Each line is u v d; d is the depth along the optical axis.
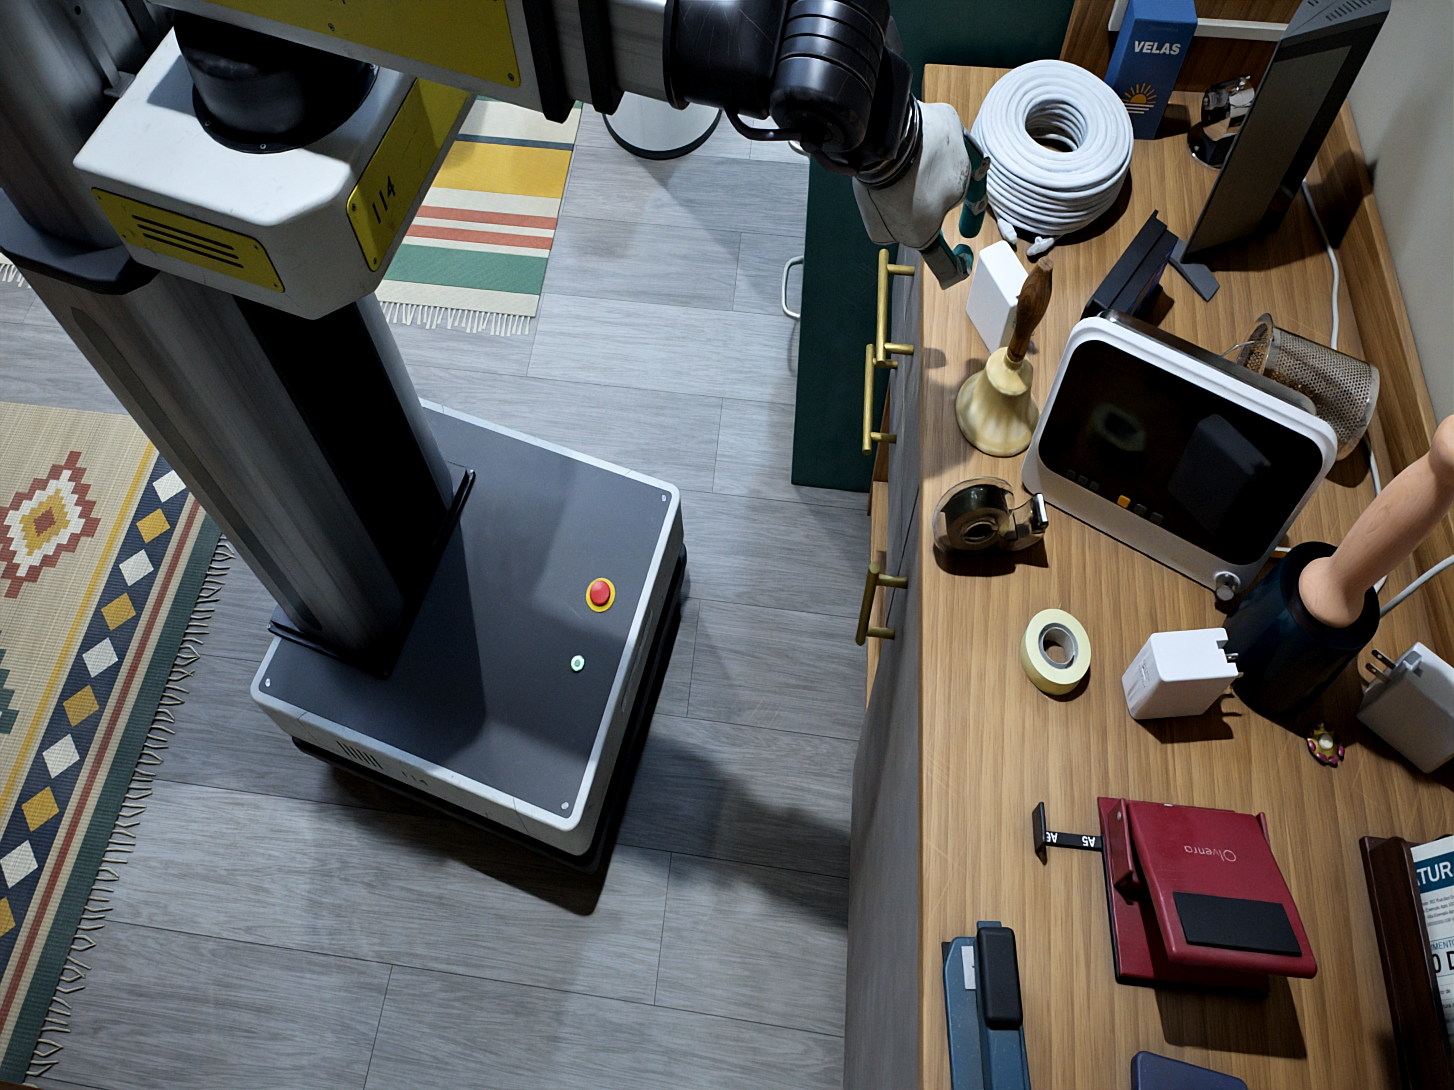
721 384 1.887
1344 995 0.658
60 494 1.823
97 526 1.789
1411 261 0.844
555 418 1.865
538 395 1.891
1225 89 0.956
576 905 1.470
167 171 0.719
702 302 1.979
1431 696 0.679
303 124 0.725
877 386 1.540
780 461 1.804
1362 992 0.658
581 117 2.232
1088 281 0.937
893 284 1.320
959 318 0.923
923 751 0.741
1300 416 0.666
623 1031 1.392
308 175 0.712
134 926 1.482
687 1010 1.401
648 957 1.434
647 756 1.566
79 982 1.450
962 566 0.808
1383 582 0.784
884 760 1.028
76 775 1.584
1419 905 0.633
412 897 1.484
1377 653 0.718
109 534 1.781
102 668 1.665
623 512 1.469
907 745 0.850
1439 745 0.695
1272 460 0.688
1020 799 0.722
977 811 0.719
